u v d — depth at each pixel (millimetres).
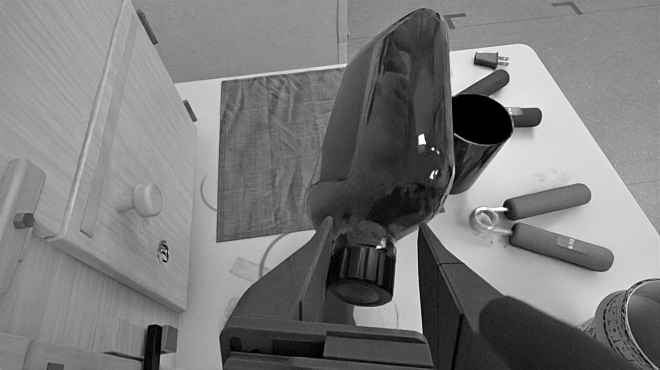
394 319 368
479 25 1827
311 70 563
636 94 1555
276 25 661
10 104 178
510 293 379
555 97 524
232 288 389
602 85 1588
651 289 281
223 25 646
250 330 102
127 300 282
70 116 223
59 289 211
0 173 167
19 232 159
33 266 195
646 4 1888
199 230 426
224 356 106
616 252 400
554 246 380
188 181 425
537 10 1881
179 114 426
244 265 402
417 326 364
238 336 103
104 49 275
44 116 200
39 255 200
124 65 302
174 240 359
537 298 376
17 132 180
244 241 417
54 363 183
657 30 1776
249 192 450
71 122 223
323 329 102
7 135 173
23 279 187
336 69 564
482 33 1793
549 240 382
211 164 475
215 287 390
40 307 195
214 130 506
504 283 385
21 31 192
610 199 435
